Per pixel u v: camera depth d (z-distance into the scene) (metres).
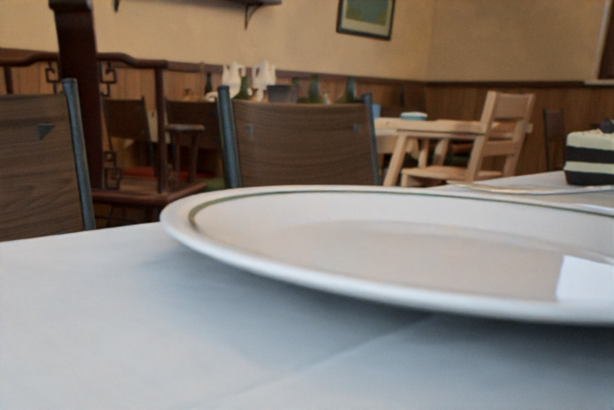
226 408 0.122
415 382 0.136
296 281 0.155
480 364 0.146
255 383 0.133
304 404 0.125
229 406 0.123
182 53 3.720
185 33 3.702
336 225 0.274
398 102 5.291
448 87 5.348
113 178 2.102
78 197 0.684
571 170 0.501
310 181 0.913
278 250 0.224
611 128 0.478
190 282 0.207
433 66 5.418
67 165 0.677
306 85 4.494
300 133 0.900
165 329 0.163
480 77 5.141
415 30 5.220
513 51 4.928
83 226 0.692
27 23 3.072
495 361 0.148
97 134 2.073
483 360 0.149
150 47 3.565
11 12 3.010
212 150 4.045
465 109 5.269
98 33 3.334
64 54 2.002
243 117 0.802
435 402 0.127
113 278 0.209
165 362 0.143
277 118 0.863
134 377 0.135
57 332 0.159
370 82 4.942
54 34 3.175
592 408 0.126
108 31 3.369
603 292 0.183
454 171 2.611
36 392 0.127
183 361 0.144
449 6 5.244
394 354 0.151
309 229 0.263
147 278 0.210
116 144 3.561
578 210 0.268
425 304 0.138
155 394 0.127
